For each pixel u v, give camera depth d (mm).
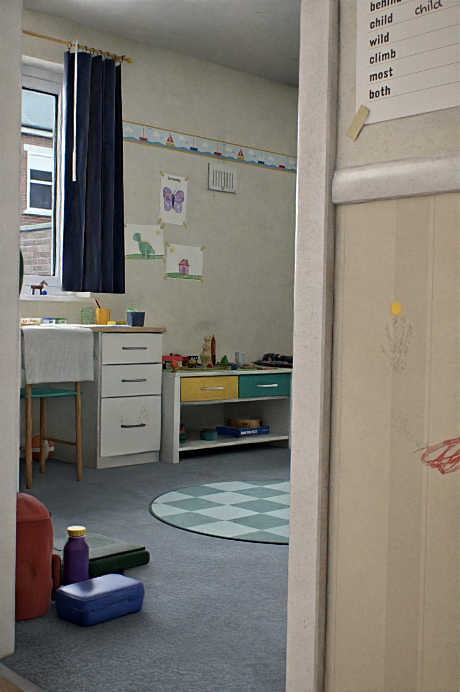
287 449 5189
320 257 1110
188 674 1872
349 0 1094
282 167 6005
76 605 2145
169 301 5358
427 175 1003
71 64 4741
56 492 3782
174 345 5397
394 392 1047
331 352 1119
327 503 1125
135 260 5168
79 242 4747
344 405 1103
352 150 1092
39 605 2198
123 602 2216
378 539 1065
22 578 2156
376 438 1067
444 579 997
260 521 3289
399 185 1032
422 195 1016
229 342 5718
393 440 1048
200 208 5505
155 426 4609
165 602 2345
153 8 4582
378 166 1058
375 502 1068
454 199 985
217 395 4802
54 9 4627
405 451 1036
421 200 1017
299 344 1144
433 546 1008
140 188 5175
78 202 4746
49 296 4734
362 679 1084
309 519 1126
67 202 4763
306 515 1130
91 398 4417
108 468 4410
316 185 1115
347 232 1098
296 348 1149
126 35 5028
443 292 996
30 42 4641
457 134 982
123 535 3058
